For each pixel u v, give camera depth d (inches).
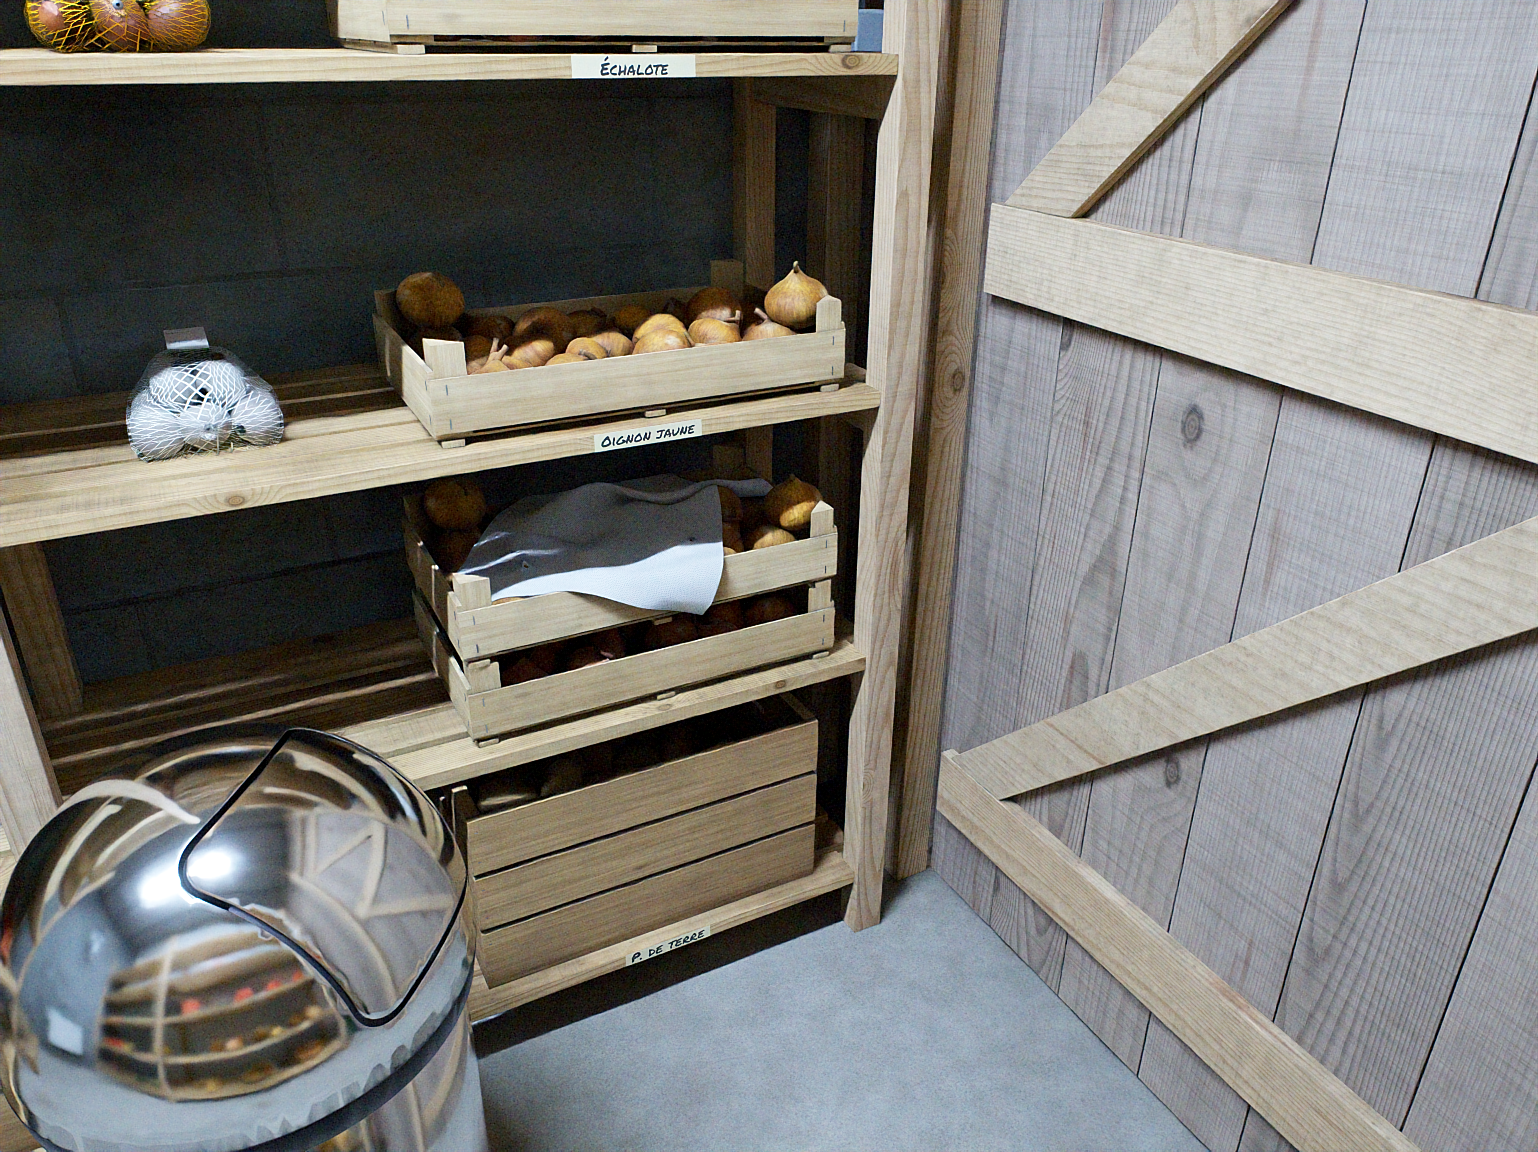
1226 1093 54.50
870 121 64.45
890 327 53.94
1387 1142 45.57
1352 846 45.28
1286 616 45.91
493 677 52.70
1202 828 52.43
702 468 67.19
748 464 70.89
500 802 64.62
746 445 70.30
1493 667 38.74
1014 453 59.09
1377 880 44.56
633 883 61.83
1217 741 50.55
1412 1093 45.10
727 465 67.12
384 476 45.57
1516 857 39.35
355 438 48.35
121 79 36.50
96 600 57.79
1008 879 67.40
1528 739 38.16
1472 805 40.41
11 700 41.99
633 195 62.70
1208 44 42.93
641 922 63.07
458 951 37.52
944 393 60.62
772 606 61.06
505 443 48.05
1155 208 47.71
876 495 57.80
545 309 55.49
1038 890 63.42
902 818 72.51
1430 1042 43.89
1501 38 34.63
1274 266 42.21
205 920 31.75
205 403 46.81
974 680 66.43
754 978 67.00
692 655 57.50
